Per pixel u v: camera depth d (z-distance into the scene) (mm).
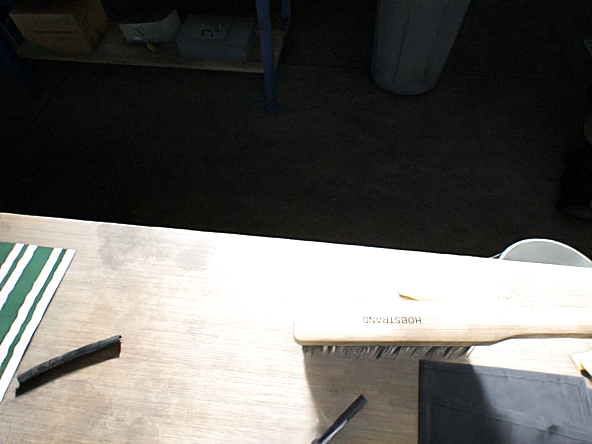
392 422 366
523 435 355
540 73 2063
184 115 1912
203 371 393
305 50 2199
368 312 348
